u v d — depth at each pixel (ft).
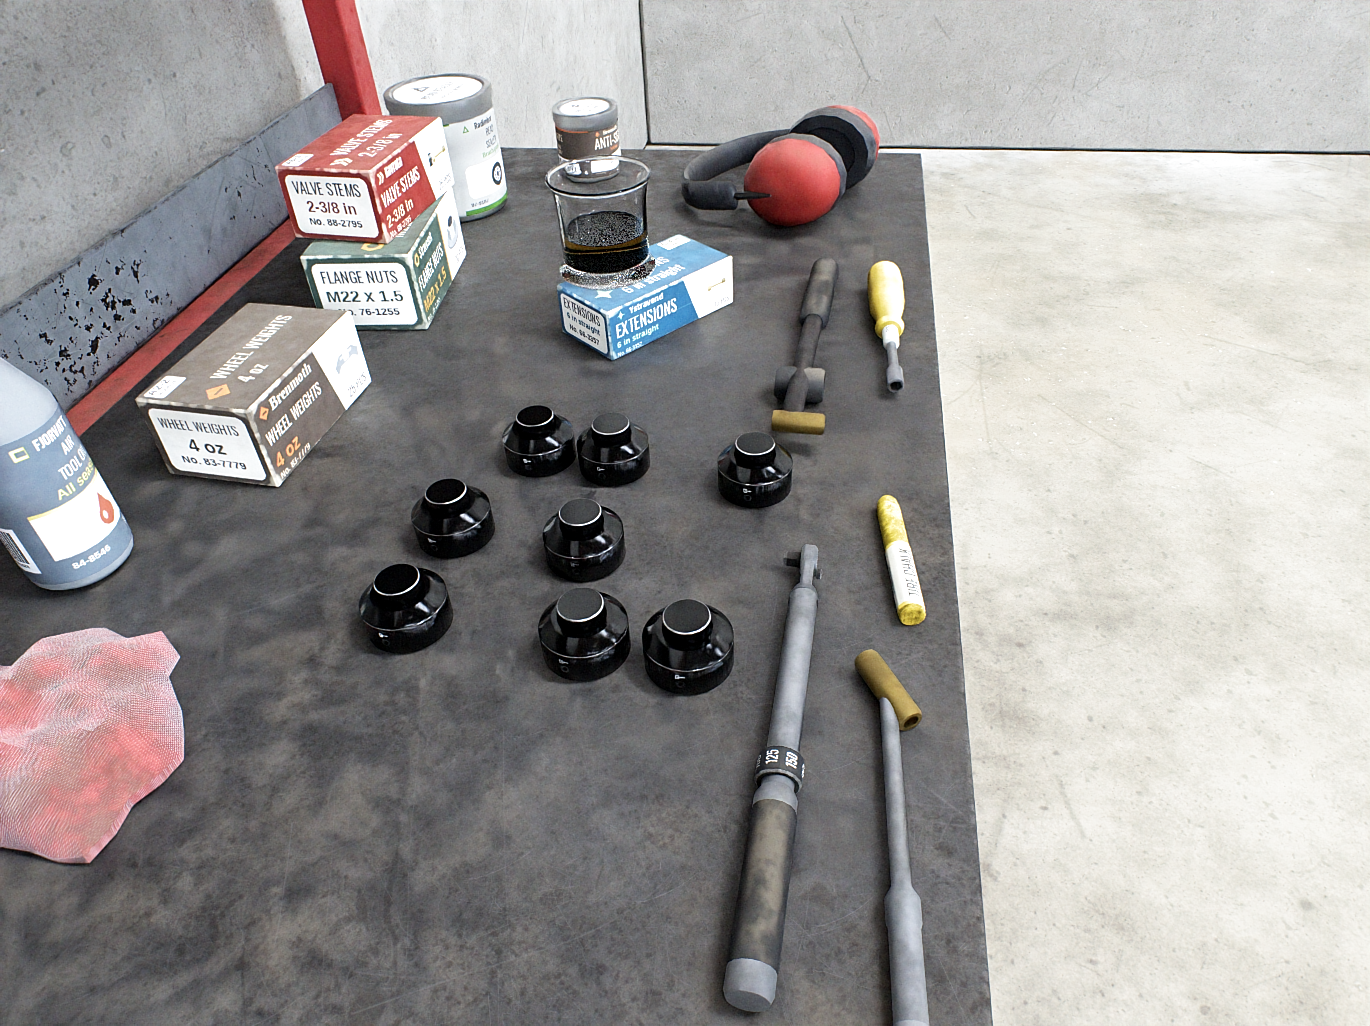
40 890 1.431
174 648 1.800
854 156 3.195
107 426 2.393
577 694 1.674
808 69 9.571
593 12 7.895
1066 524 5.363
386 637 1.733
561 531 1.872
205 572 1.960
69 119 2.693
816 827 1.456
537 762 1.568
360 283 2.617
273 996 1.296
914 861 1.407
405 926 1.364
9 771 1.496
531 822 1.484
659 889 1.390
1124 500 5.500
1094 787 4.074
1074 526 5.348
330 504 2.114
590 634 1.659
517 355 2.574
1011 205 8.722
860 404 2.325
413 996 1.288
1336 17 8.573
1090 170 9.273
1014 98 9.441
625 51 9.078
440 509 1.918
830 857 1.417
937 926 1.331
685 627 1.623
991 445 5.956
